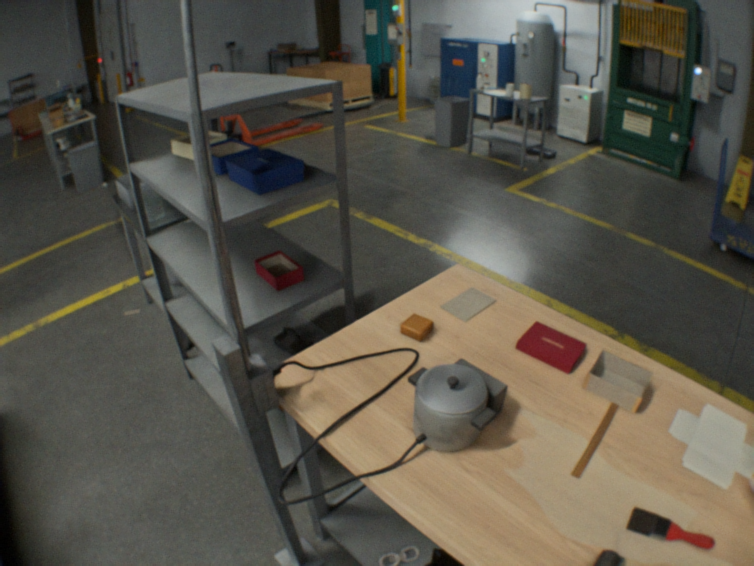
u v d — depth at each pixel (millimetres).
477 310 1298
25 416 1996
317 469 1304
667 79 4880
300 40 10870
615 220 3833
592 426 905
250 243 1811
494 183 4597
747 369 2055
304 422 996
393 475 850
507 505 765
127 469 1796
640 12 4272
